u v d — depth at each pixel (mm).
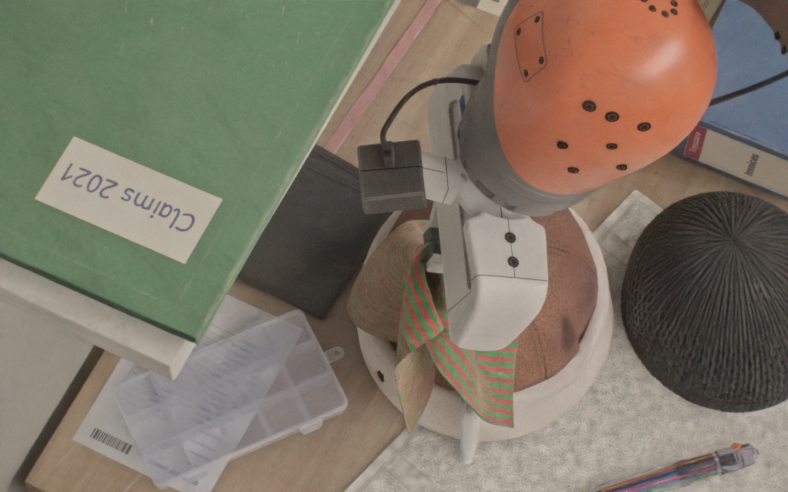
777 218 1749
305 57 1228
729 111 1834
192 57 1228
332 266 1841
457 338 1420
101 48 1230
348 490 1747
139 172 1192
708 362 1724
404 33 1955
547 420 1748
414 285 1513
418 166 1400
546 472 1756
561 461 1760
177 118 1209
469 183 1421
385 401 1789
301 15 1242
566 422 1776
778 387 1744
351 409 1785
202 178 1191
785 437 1772
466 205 1414
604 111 1230
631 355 1805
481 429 1736
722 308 1706
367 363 1781
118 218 1179
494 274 1386
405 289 1520
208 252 1170
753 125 1828
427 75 1936
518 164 1315
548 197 1341
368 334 1743
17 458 1762
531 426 1744
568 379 1719
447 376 1574
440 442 1767
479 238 1394
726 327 1707
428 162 1408
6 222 1178
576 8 1230
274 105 1213
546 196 1340
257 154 1199
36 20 1239
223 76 1222
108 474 1756
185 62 1226
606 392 1789
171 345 1154
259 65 1226
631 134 1244
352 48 1231
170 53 1229
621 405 1784
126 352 1162
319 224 1860
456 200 1447
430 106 1506
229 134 1204
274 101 1215
